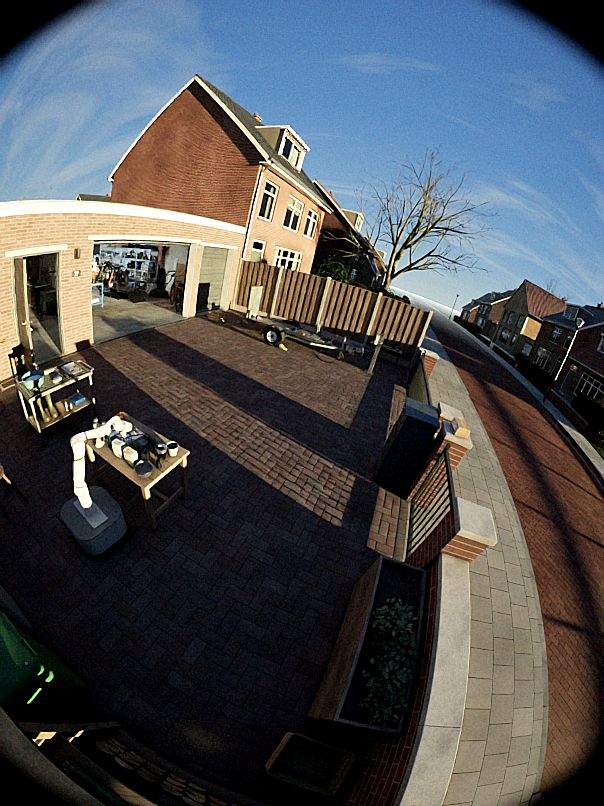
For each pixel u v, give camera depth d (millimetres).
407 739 654
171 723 837
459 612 1245
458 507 1689
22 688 325
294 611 1786
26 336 2831
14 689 288
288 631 1633
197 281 7150
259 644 1501
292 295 8464
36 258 5620
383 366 7501
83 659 969
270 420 3981
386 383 6392
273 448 3463
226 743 814
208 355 5464
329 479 3203
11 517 1534
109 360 4384
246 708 1066
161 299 8983
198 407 3833
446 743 534
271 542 2313
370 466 3578
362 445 3961
